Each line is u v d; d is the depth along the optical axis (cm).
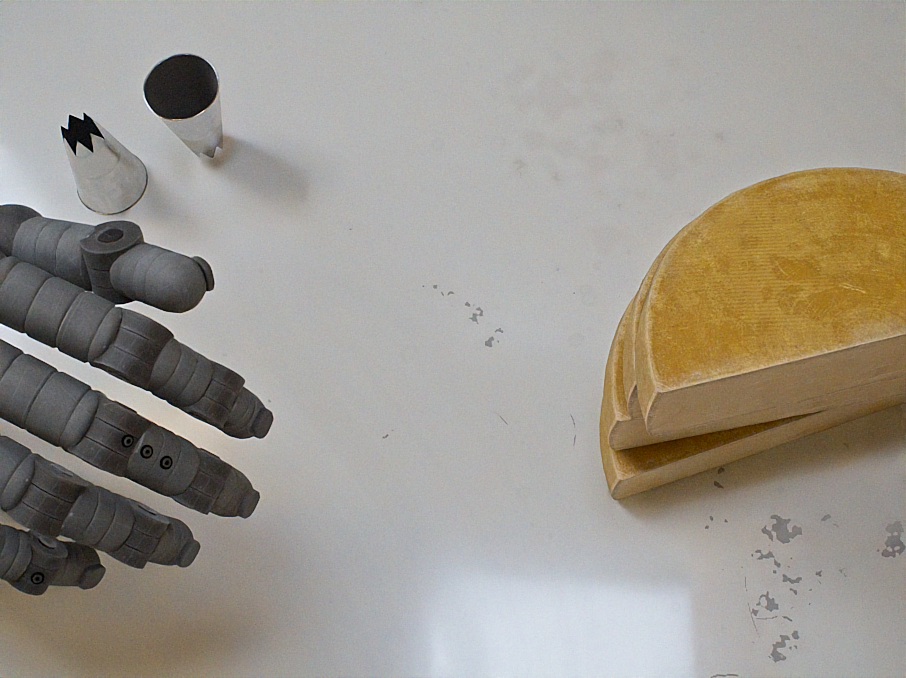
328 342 52.1
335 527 49.3
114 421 31.9
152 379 32.9
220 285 53.5
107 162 52.5
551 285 52.2
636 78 55.4
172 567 49.3
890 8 55.6
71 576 34.6
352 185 54.7
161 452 32.8
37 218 35.2
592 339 51.2
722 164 53.6
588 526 48.5
